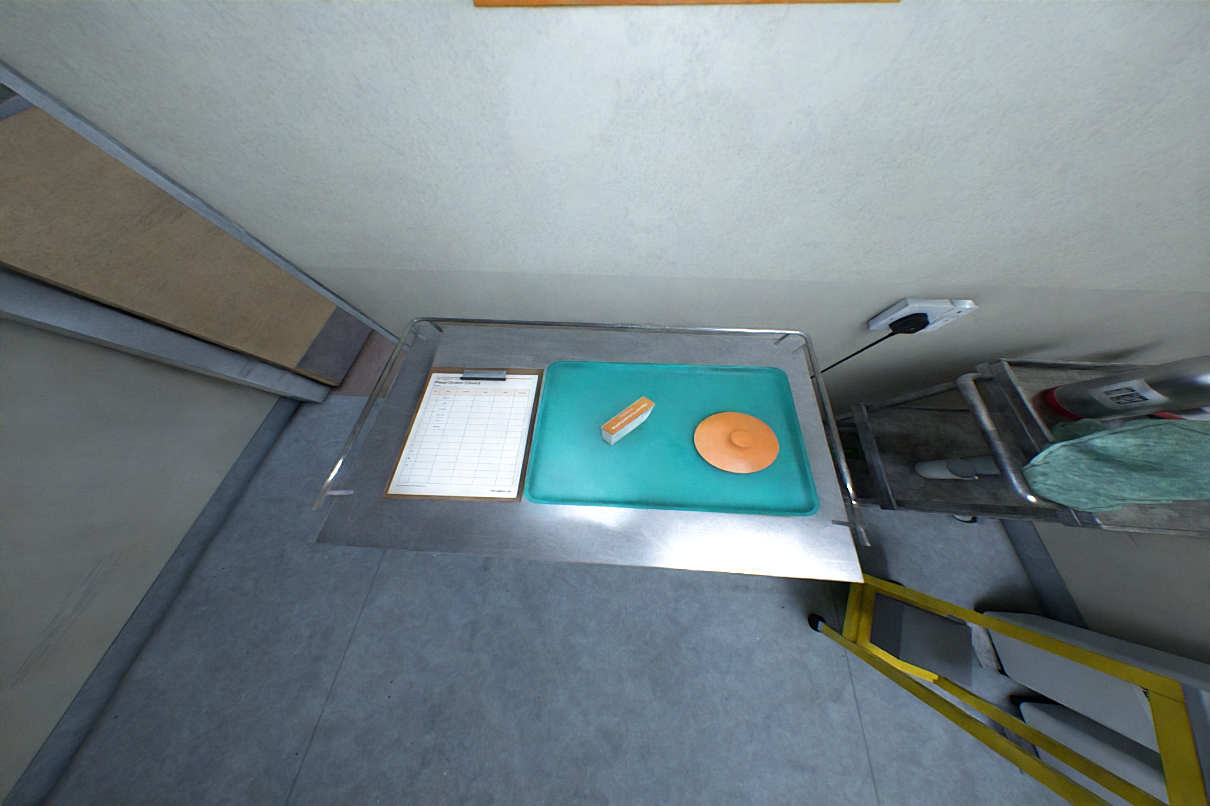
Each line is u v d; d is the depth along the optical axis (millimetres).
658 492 412
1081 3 208
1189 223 358
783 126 287
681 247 438
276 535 1285
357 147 328
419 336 559
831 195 350
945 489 852
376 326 718
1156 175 310
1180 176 309
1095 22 216
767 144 303
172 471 1150
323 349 1517
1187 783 409
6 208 720
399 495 435
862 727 982
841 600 1144
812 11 218
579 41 240
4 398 822
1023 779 923
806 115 278
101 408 979
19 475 853
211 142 331
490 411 496
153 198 939
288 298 1340
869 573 1184
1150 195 329
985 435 577
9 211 724
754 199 360
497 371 525
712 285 514
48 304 809
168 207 971
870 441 910
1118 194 330
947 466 794
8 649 859
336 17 234
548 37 238
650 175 339
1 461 826
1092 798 462
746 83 258
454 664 1075
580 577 1194
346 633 1122
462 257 483
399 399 514
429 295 591
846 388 957
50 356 884
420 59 255
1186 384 450
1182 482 440
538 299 583
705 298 550
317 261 512
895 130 285
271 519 1316
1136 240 384
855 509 375
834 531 406
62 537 929
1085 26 218
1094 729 868
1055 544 1107
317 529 1294
